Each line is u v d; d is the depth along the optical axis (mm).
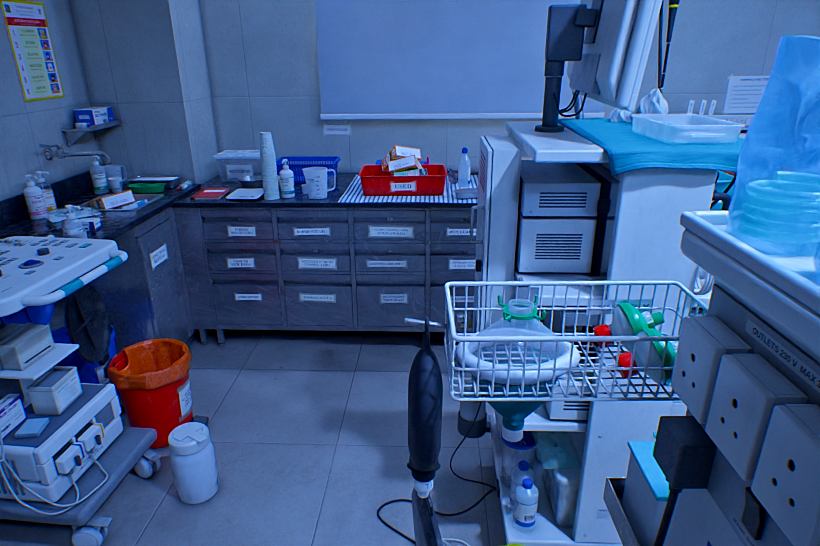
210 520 2008
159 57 2966
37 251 1813
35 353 1844
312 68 3338
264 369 2970
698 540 553
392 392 2756
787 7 3099
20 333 1842
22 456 1764
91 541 1856
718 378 454
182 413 2382
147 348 2461
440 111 3337
